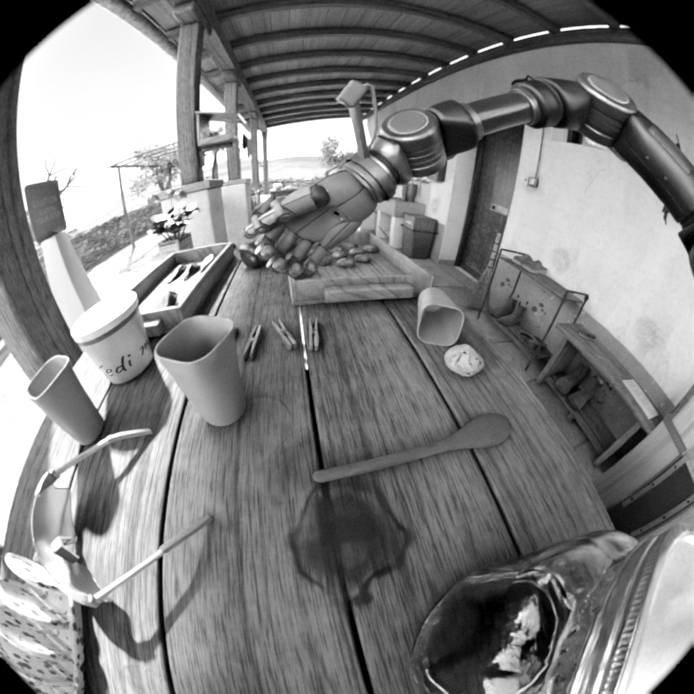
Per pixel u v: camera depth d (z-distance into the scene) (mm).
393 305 434
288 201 216
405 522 176
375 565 150
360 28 753
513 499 182
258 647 95
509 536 157
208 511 171
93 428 192
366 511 183
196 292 394
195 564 136
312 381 291
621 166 498
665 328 574
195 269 558
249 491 190
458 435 227
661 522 126
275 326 354
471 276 2799
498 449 225
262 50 963
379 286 415
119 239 5010
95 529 128
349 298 408
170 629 88
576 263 1155
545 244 1383
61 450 174
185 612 103
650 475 191
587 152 680
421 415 259
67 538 96
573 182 919
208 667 72
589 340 1068
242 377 290
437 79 1590
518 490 189
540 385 1400
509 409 265
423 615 118
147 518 154
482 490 193
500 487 193
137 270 3025
